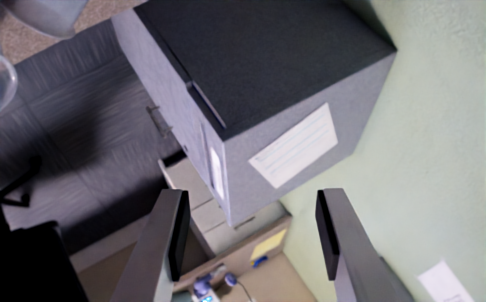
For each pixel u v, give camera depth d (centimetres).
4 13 34.6
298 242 243.6
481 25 66.5
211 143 91.5
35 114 166.3
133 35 116.9
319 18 96.7
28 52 39.7
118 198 260.9
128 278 9.9
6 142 167.7
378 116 111.9
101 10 41.3
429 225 112.7
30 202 202.6
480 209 89.4
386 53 90.7
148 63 116.1
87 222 262.3
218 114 83.1
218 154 90.6
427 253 120.1
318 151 112.4
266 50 91.4
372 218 143.8
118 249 288.9
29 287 131.5
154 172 261.0
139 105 202.5
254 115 82.4
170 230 11.8
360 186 141.0
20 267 134.4
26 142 175.5
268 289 276.3
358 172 137.7
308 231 216.6
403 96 97.9
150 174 260.2
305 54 90.8
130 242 291.6
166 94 113.5
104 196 249.5
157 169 260.2
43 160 191.7
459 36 72.7
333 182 159.7
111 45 162.5
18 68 143.2
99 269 282.6
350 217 12.2
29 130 171.1
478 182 86.4
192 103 89.1
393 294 9.2
